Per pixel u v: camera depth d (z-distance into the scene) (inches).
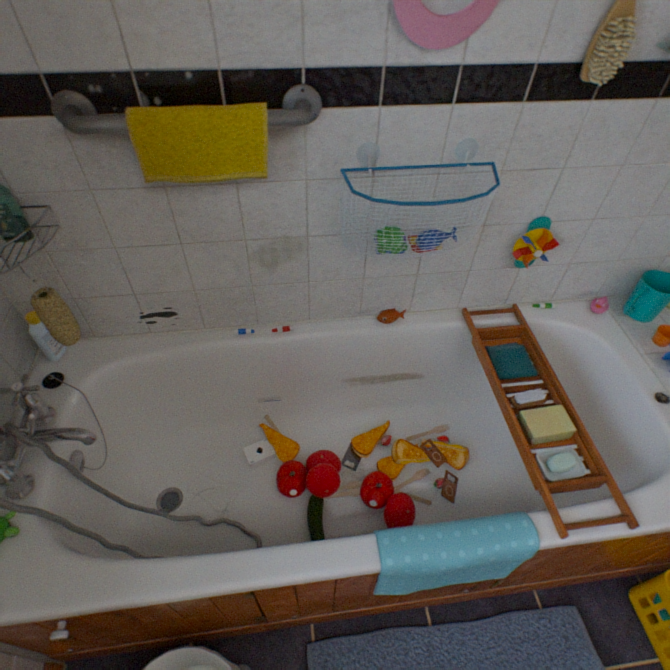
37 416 41.97
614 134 40.29
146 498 53.56
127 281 45.33
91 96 32.48
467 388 61.39
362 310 53.08
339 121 36.18
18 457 38.72
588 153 41.38
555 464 41.83
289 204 41.20
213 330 51.90
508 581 49.14
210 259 44.64
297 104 33.88
